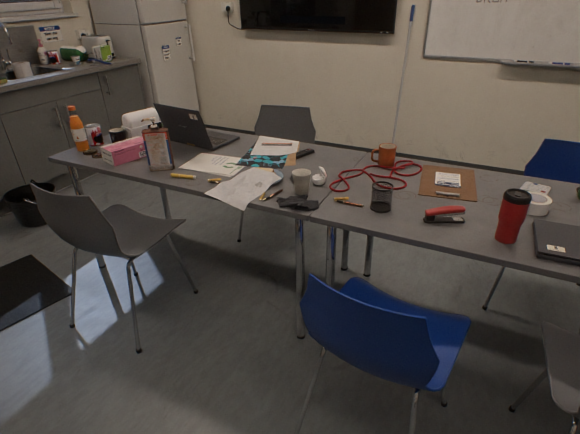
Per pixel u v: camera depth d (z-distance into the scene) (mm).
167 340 2016
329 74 3823
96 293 2330
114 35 3912
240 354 1933
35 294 2317
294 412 1670
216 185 1824
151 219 2133
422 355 1060
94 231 1690
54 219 1751
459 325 1420
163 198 2904
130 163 2061
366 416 1650
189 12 4165
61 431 1613
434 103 3534
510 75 3193
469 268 2481
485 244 1390
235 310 2193
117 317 2160
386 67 3571
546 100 3165
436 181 1815
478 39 3165
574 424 1155
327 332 1219
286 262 2560
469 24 3145
